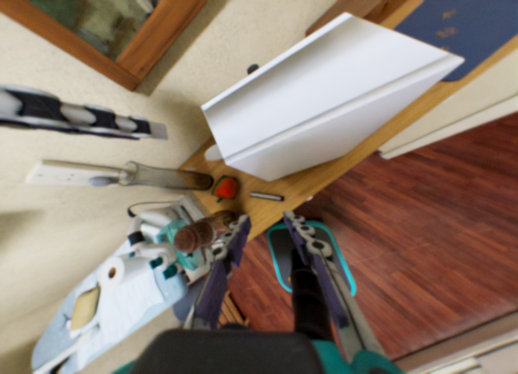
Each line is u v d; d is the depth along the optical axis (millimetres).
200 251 380
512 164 705
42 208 314
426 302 705
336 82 103
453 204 752
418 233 779
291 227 108
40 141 225
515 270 625
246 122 130
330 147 176
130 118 105
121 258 367
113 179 338
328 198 1010
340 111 96
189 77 278
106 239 576
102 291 507
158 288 400
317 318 365
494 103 401
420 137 642
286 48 356
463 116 473
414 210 809
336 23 117
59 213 350
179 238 170
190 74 275
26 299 582
